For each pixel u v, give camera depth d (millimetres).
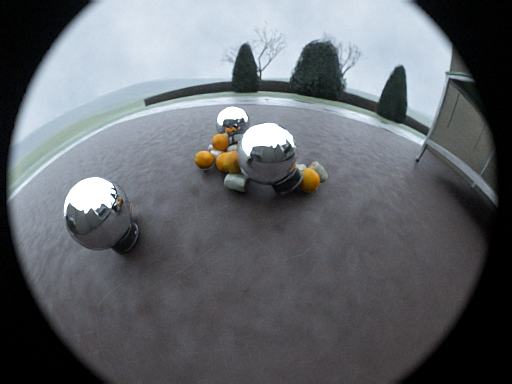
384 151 727
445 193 355
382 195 366
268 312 162
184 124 1081
